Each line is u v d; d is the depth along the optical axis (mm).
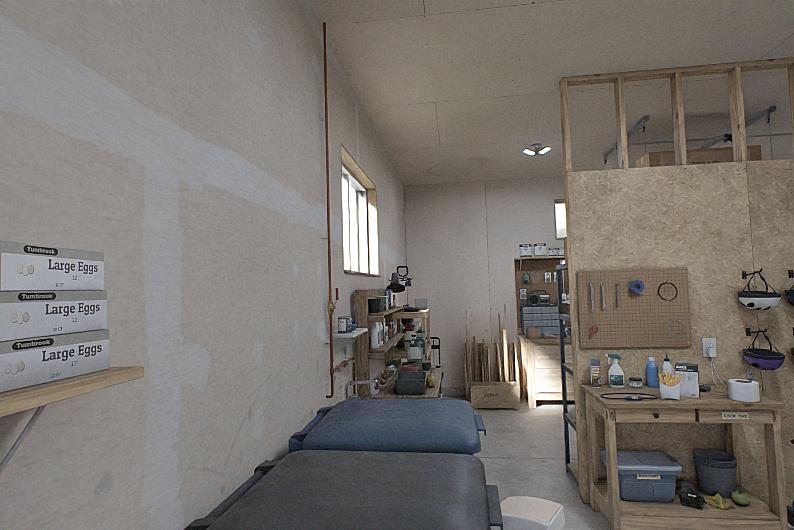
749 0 2560
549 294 6365
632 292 3257
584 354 3300
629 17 2689
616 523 2725
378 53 3014
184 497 1218
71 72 904
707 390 2996
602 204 3336
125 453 1011
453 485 1227
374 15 2596
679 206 3266
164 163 1186
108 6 1009
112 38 1018
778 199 3183
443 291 6715
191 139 1313
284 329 1964
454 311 6679
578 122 4407
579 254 3340
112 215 998
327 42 2840
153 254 1129
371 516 1068
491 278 6634
